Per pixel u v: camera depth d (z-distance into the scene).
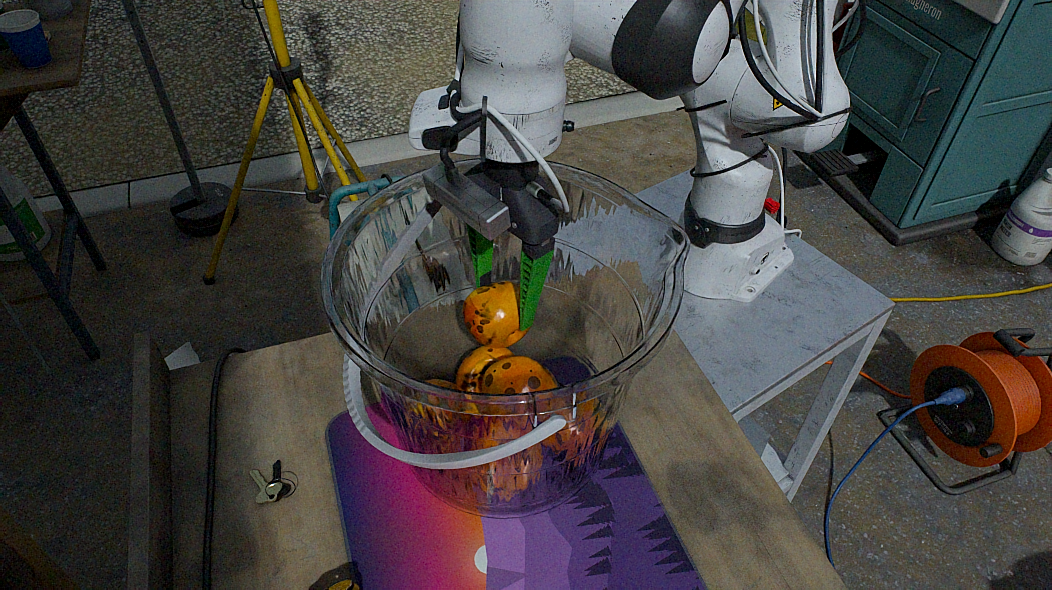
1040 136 2.276
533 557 0.727
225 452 0.810
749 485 0.789
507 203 0.664
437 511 0.761
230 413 0.847
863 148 2.698
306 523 0.752
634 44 0.553
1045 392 1.624
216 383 0.861
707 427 0.841
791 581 0.715
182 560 0.723
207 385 0.875
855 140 2.734
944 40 2.053
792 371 1.089
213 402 0.843
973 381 1.639
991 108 2.088
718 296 1.189
